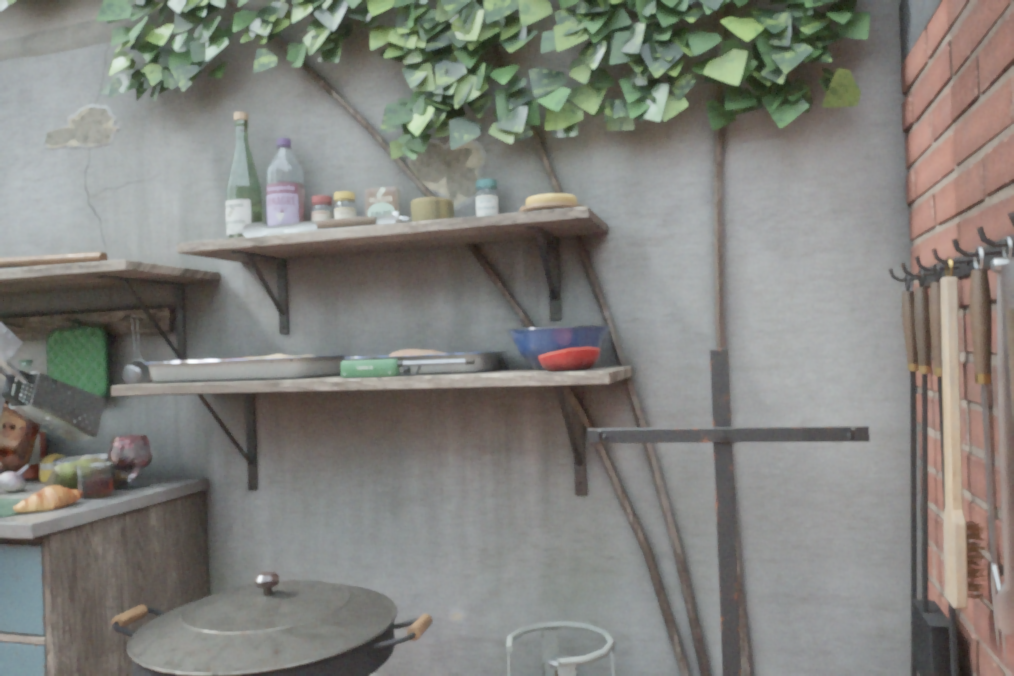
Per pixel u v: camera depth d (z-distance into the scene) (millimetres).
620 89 1642
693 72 1600
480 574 1730
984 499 1086
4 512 1539
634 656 1635
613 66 1646
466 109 1738
